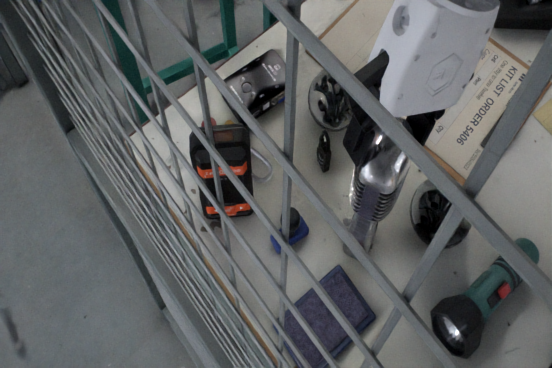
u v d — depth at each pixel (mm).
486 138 735
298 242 672
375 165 509
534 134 748
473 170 88
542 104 770
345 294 631
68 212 1683
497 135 78
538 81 68
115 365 1480
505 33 829
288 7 110
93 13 2052
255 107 730
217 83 163
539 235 680
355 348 615
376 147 514
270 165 707
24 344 1502
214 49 1802
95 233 1653
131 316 1541
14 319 1533
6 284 1578
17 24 617
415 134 550
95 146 710
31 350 1495
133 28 2022
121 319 1537
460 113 757
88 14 2050
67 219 1672
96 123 517
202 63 166
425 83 454
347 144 514
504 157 730
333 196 701
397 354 613
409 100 459
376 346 173
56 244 1635
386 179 507
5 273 1593
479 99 768
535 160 729
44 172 1745
